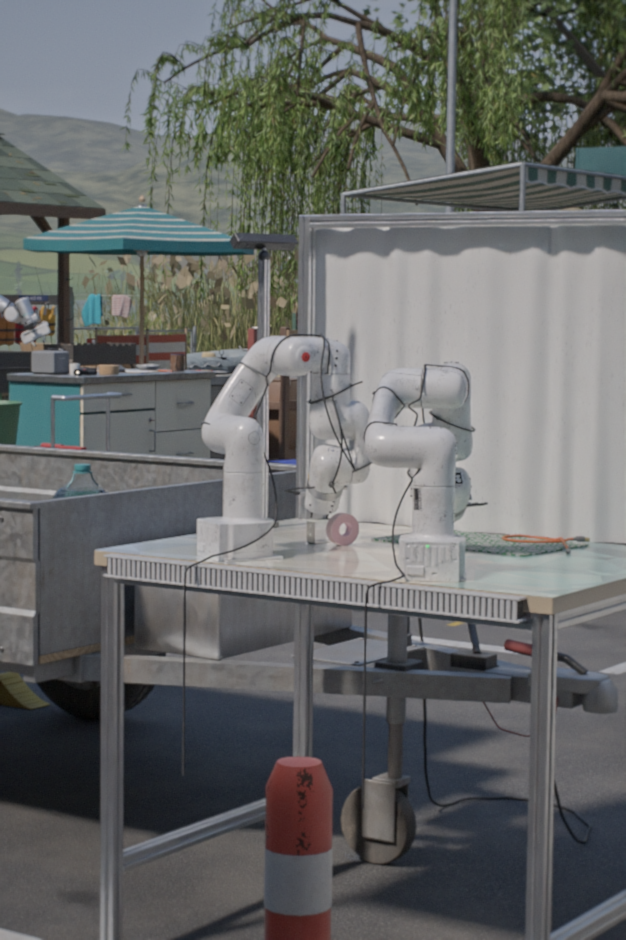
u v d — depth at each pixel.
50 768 5.770
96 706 6.387
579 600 3.561
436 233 4.456
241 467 3.908
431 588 3.580
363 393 4.590
